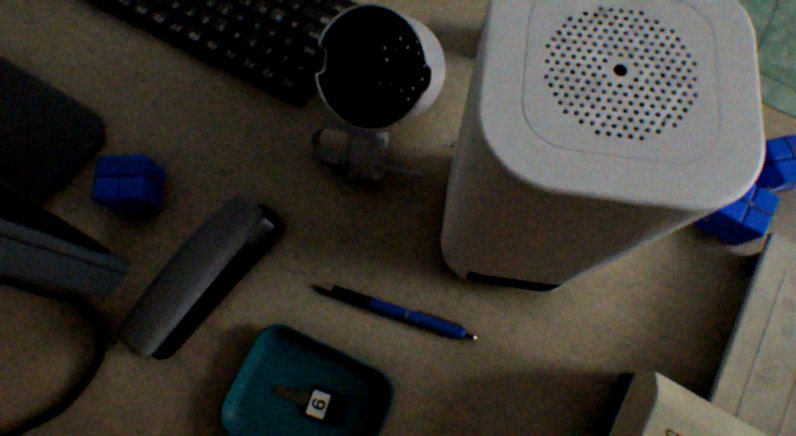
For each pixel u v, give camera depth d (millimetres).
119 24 513
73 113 468
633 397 352
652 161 198
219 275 422
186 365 407
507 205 225
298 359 404
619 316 418
